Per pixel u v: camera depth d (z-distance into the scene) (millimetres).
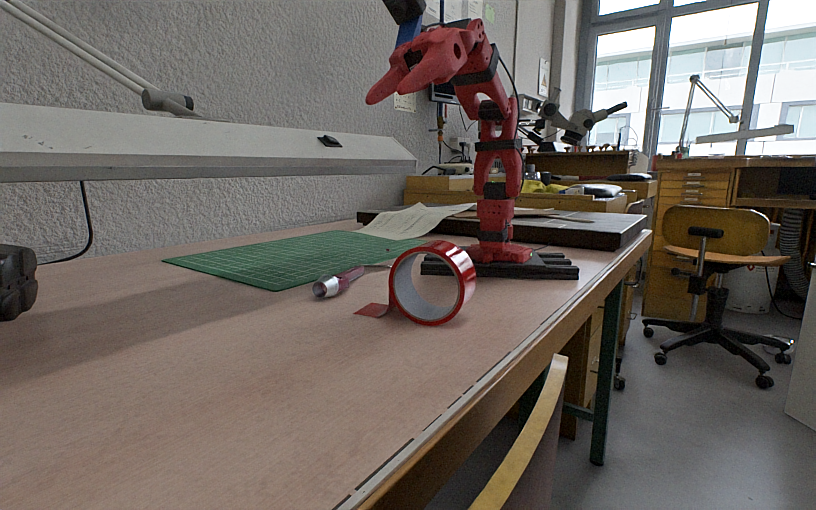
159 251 904
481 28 469
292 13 1225
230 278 671
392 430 286
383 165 639
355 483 238
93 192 885
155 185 981
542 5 2750
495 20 2246
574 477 1277
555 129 3065
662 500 1188
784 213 2603
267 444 272
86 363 386
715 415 1592
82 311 526
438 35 408
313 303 554
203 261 793
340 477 243
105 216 907
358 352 407
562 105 3081
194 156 405
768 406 1651
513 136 603
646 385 1812
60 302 562
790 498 1193
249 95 1146
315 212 1387
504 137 605
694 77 2797
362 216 1273
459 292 450
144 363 386
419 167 1839
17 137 313
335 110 1404
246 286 635
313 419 299
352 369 373
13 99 768
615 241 862
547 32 2879
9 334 454
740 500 1187
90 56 522
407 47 423
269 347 419
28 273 521
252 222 1200
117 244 932
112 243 924
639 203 1583
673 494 1210
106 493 232
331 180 1427
